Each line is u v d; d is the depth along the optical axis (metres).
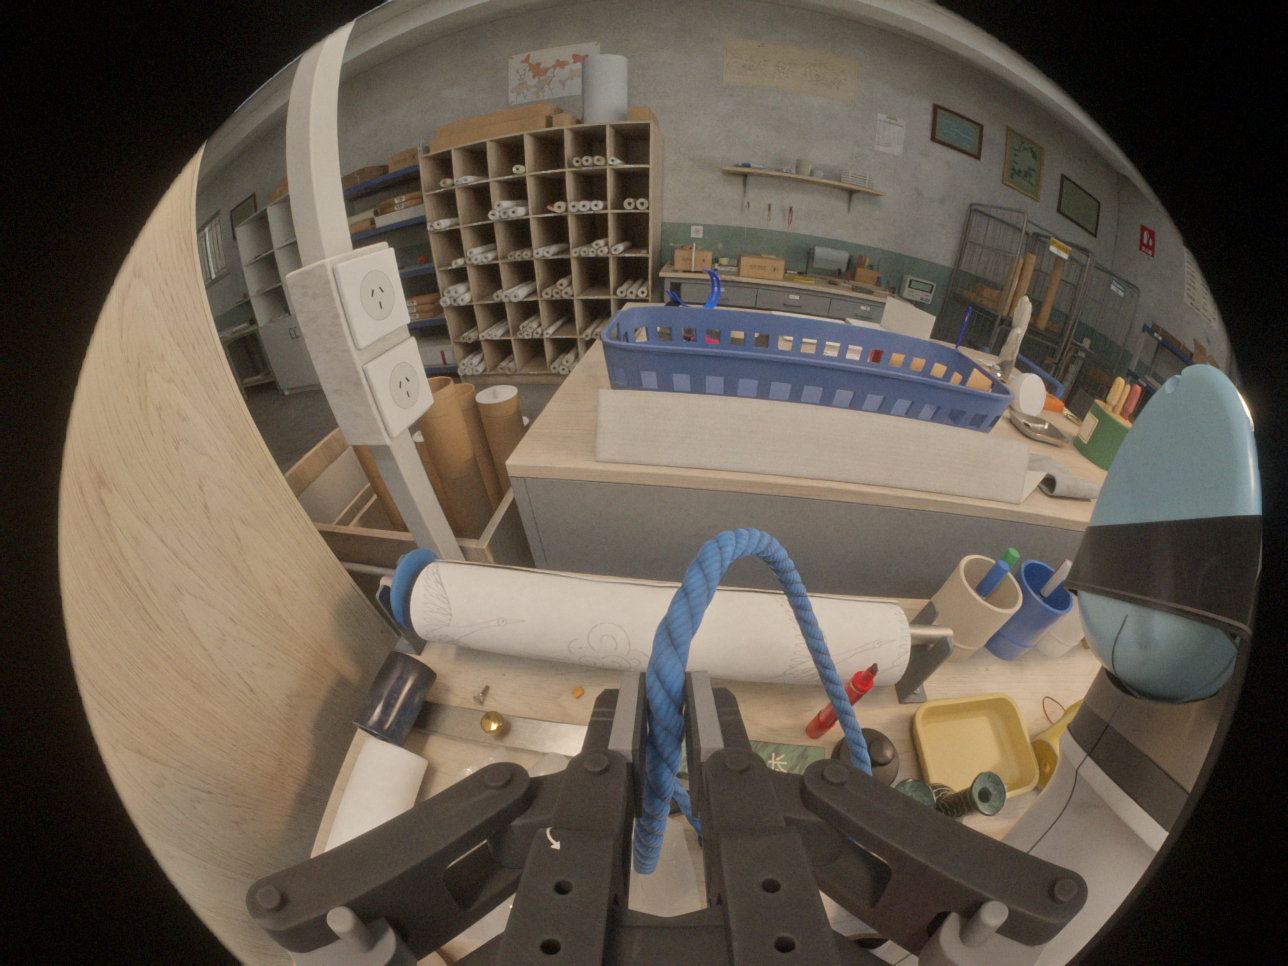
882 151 1.796
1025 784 0.269
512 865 0.062
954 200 1.899
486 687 0.377
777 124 1.811
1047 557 0.478
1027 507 0.433
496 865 0.062
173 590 0.179
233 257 2.254
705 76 1.614
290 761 0.289
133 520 0.136
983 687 0.375
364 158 1.907
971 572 0.401
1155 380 1.548
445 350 2.785
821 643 0.209
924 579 0.540
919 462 0.436
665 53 1.499
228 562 0.240
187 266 0.129
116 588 0.116
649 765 0.106
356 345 0.293
